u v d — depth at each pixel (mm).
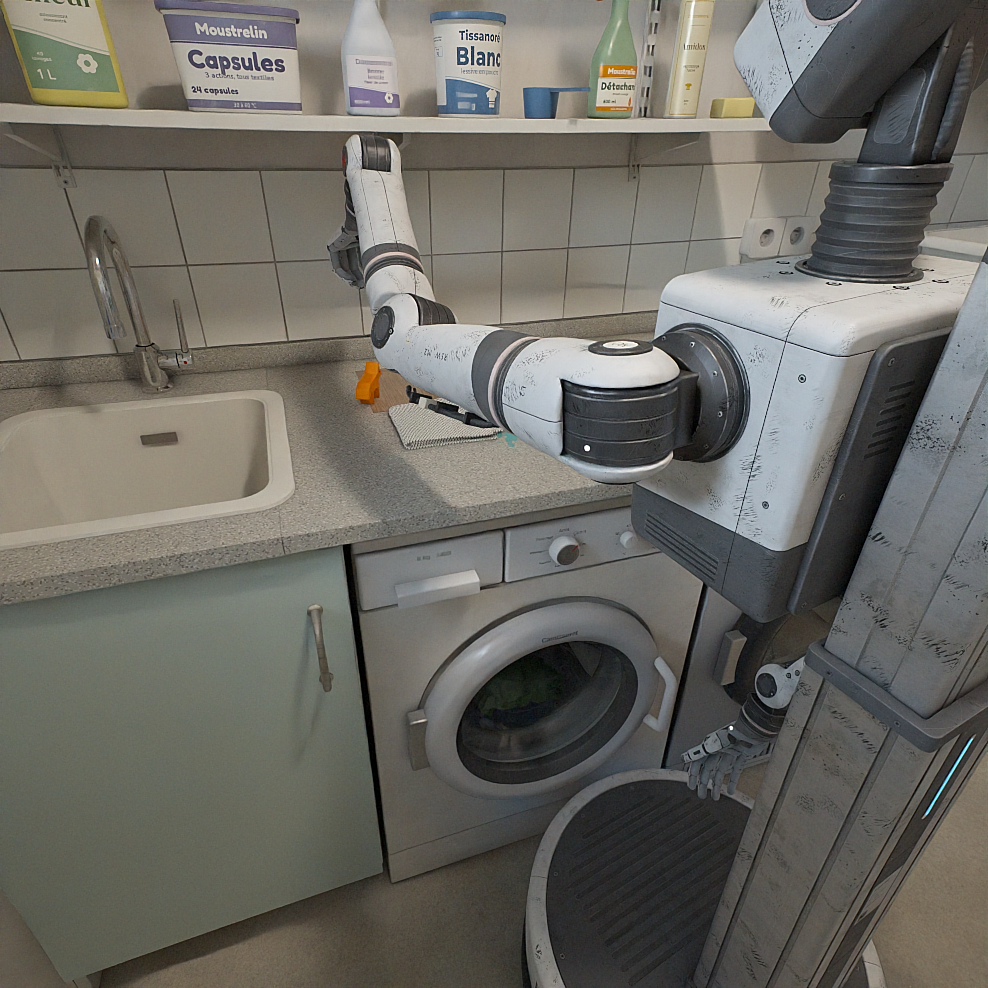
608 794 1171
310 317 1248
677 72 1086
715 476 538
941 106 455
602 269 1393
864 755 557
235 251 1151
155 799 925
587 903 1011
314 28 1039
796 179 1436
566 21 1147
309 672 899
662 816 1135
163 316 1167
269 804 1008
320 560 812
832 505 491
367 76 944
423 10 1073
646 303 1470
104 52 849
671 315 536
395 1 1056
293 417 1059
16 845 885
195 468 1147
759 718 988
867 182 481
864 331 419
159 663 812
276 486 848
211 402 1105
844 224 501
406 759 1093
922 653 503
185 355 1134
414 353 665
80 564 711
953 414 441
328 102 1093
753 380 480
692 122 1042
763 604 534
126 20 968
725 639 1197
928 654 499
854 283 501
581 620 999
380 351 718
